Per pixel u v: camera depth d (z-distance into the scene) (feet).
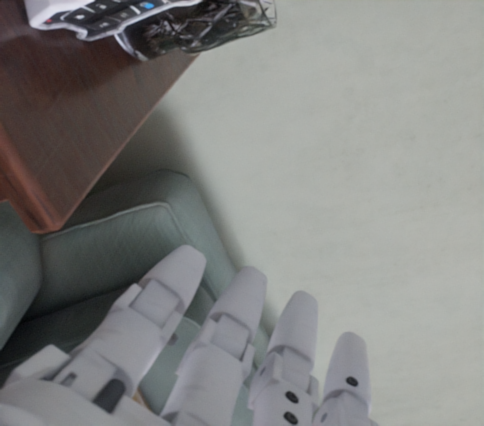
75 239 1.917
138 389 1.858
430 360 2.998
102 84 0.799
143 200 1.862
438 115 1.961
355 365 0.406
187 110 2.118
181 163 2.301
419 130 2.018
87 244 1.923
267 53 1.906
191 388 0.264
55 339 1.839
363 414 0.361
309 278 2.664
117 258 1.960
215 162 2.271
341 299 2.736
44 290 2.043
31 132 0.596
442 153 2.069
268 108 2.060
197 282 0.382
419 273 2.532
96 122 0.759
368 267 2.553
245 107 2.072
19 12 0.607
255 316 0.388
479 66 1.800
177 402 0.248
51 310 2.105
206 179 2.340
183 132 2.192
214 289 2.120
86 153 0.714
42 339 1.867
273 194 2.340
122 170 2.376
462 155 2.059
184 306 0.350
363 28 1.785
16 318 1.806
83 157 0.704
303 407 0.314
